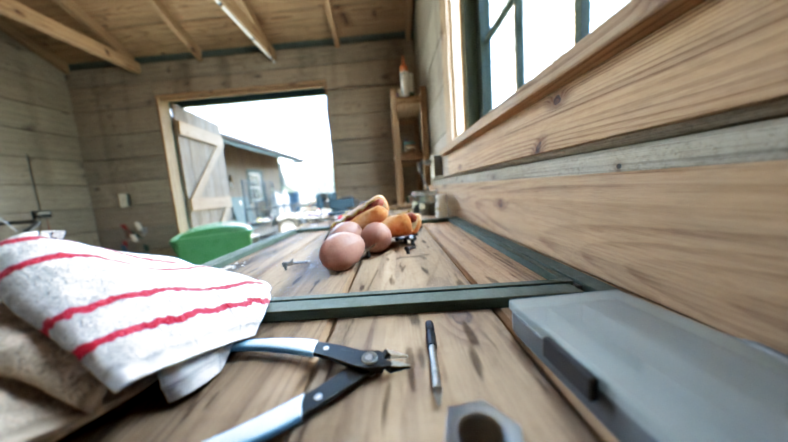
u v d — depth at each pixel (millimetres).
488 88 809
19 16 1331
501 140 513
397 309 223
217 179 2699
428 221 744
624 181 225
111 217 2125
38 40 1810
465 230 574
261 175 8923
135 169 2074
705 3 177
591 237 268
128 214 2118
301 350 169
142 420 134
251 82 1976
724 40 169
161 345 137
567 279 245
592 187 261
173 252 2146
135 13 1686
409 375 151
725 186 157
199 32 1825
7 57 1703
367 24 1844
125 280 155
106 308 137
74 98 2023
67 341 121
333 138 2009
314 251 497
